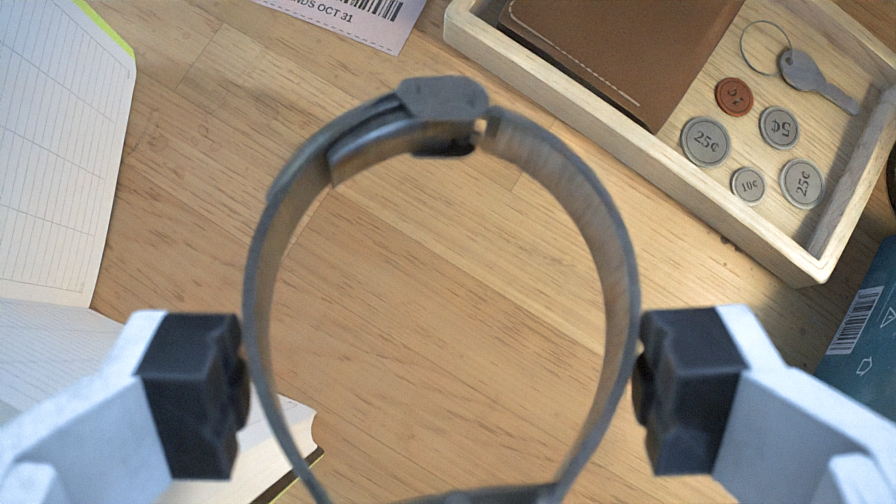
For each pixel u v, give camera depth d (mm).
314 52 329
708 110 320
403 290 316
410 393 311
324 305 315
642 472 308
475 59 325
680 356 87
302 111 325
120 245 317
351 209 320
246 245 318
